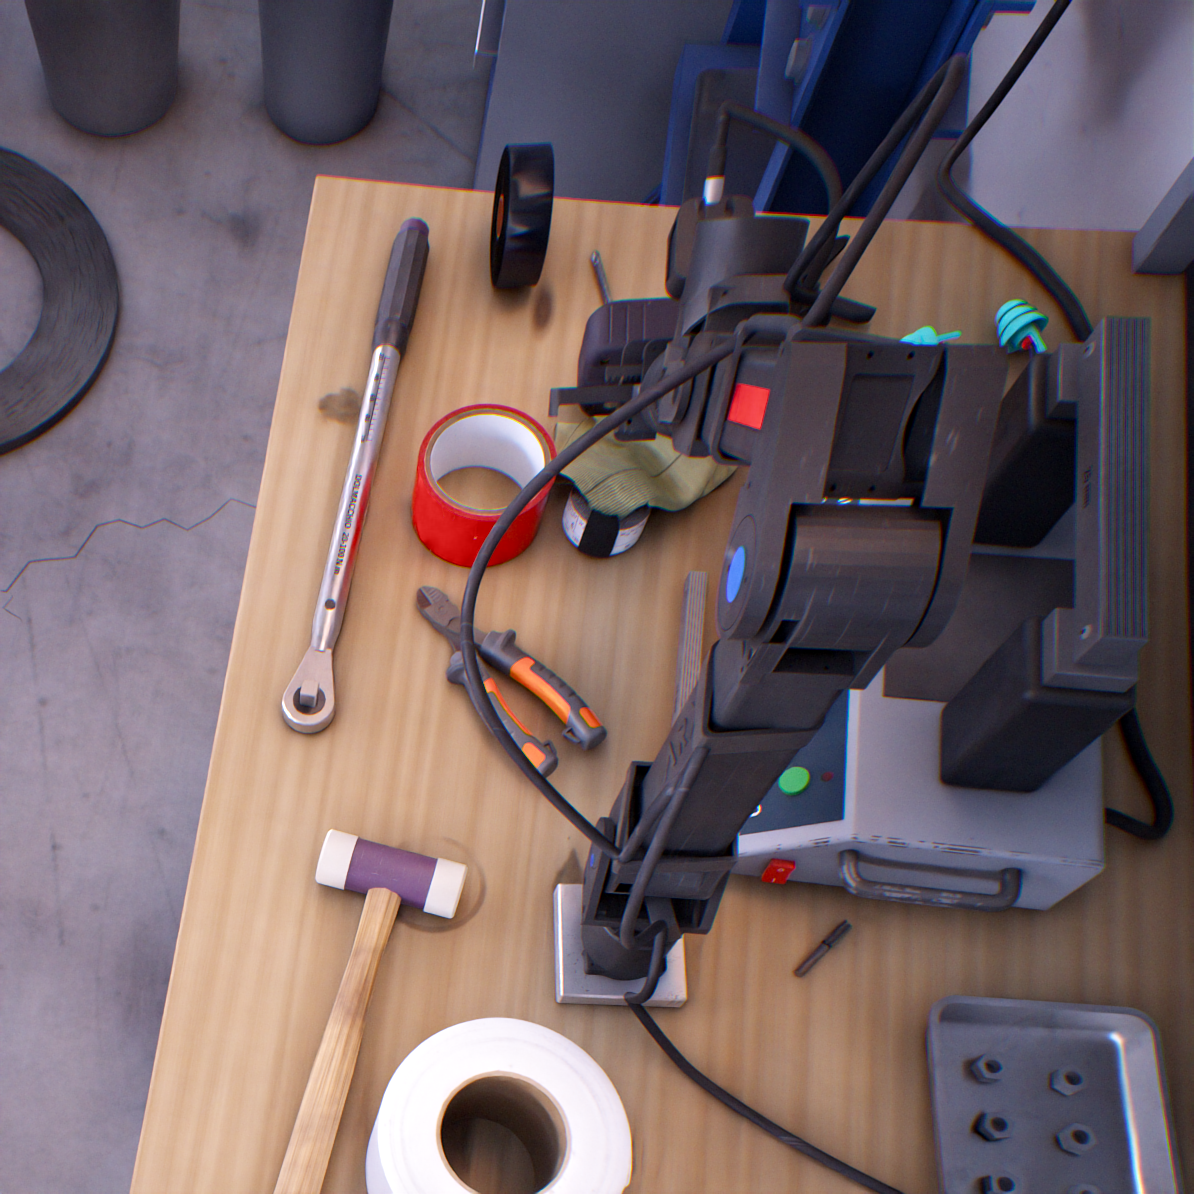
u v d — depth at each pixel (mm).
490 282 1180
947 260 1174
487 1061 846
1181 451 1108
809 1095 946
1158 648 1053
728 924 988
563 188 2071
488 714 782
